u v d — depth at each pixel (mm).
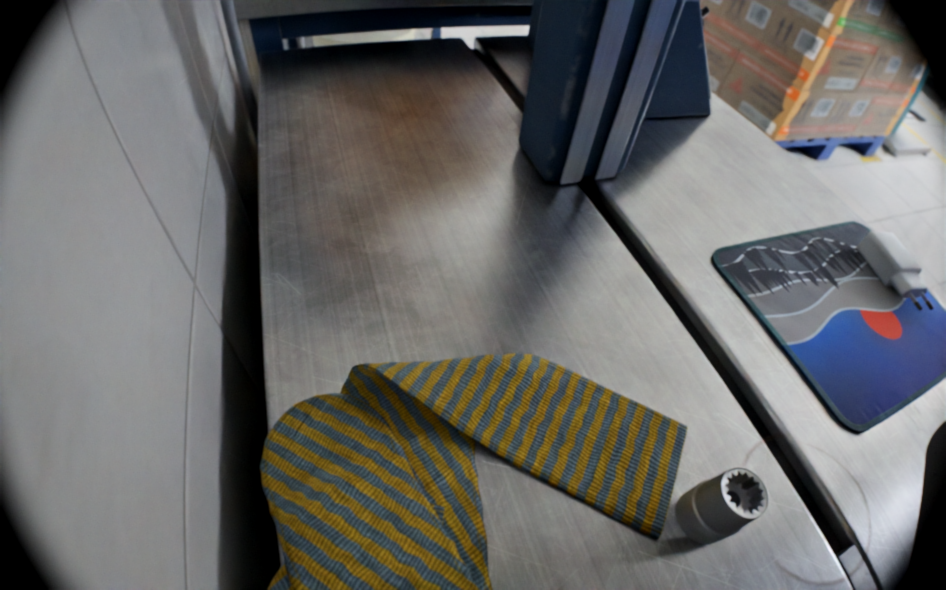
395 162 423
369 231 359
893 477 253
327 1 561
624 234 401
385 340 294
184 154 285
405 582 194
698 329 335
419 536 210
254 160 588
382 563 198
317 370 276
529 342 302
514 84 556
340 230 358
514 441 253
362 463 232
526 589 208
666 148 483
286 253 337
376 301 314
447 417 246
